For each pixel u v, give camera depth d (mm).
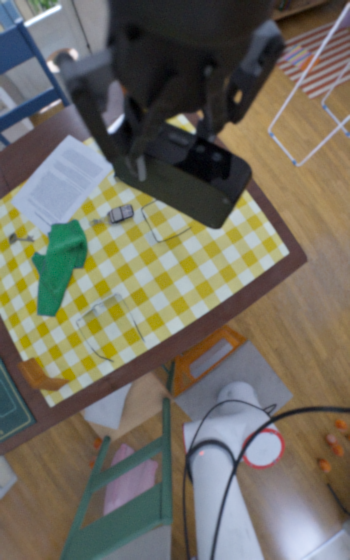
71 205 430
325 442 1062
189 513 1023
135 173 155
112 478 444
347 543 991
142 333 406
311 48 1339
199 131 147
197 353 908
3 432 381
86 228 426
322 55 1332
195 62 73
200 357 896
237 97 1282
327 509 1017
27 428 385
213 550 139
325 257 1171
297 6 1215
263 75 93
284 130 1256
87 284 415
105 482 443
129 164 138
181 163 141
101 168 439
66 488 1035
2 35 385
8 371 398
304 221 1192
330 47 1344
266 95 1286
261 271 417
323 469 985
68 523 1011
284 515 1017
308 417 1080
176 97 82
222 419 424
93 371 398
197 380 592
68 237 416
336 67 1321
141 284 415
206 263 419
